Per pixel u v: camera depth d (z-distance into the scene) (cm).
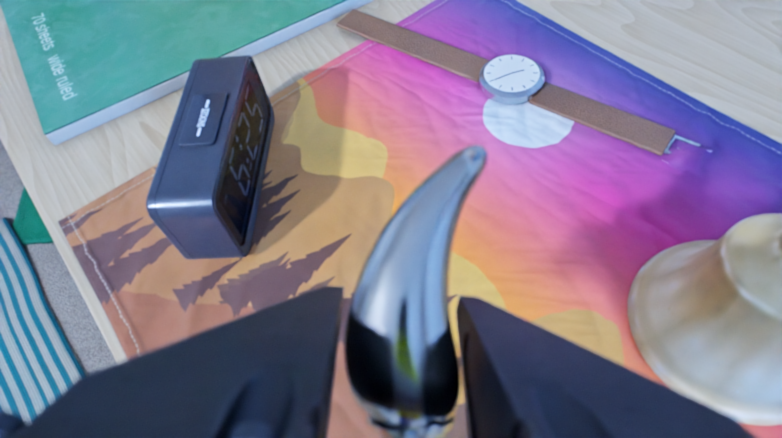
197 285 26.2
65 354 107.4
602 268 24.7
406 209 9.8
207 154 24.1
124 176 30.9
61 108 33.2
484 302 11.4
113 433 5.7
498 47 34.1
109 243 28.1
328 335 8.9
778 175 26.6
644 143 28.2
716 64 31.5
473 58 33.0
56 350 108.1
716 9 34.3
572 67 32.4
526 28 34.9
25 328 111.6
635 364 22.1
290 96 33.3
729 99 29.9
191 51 35.2
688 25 33.7
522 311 23.8
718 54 32.0
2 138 33.7
